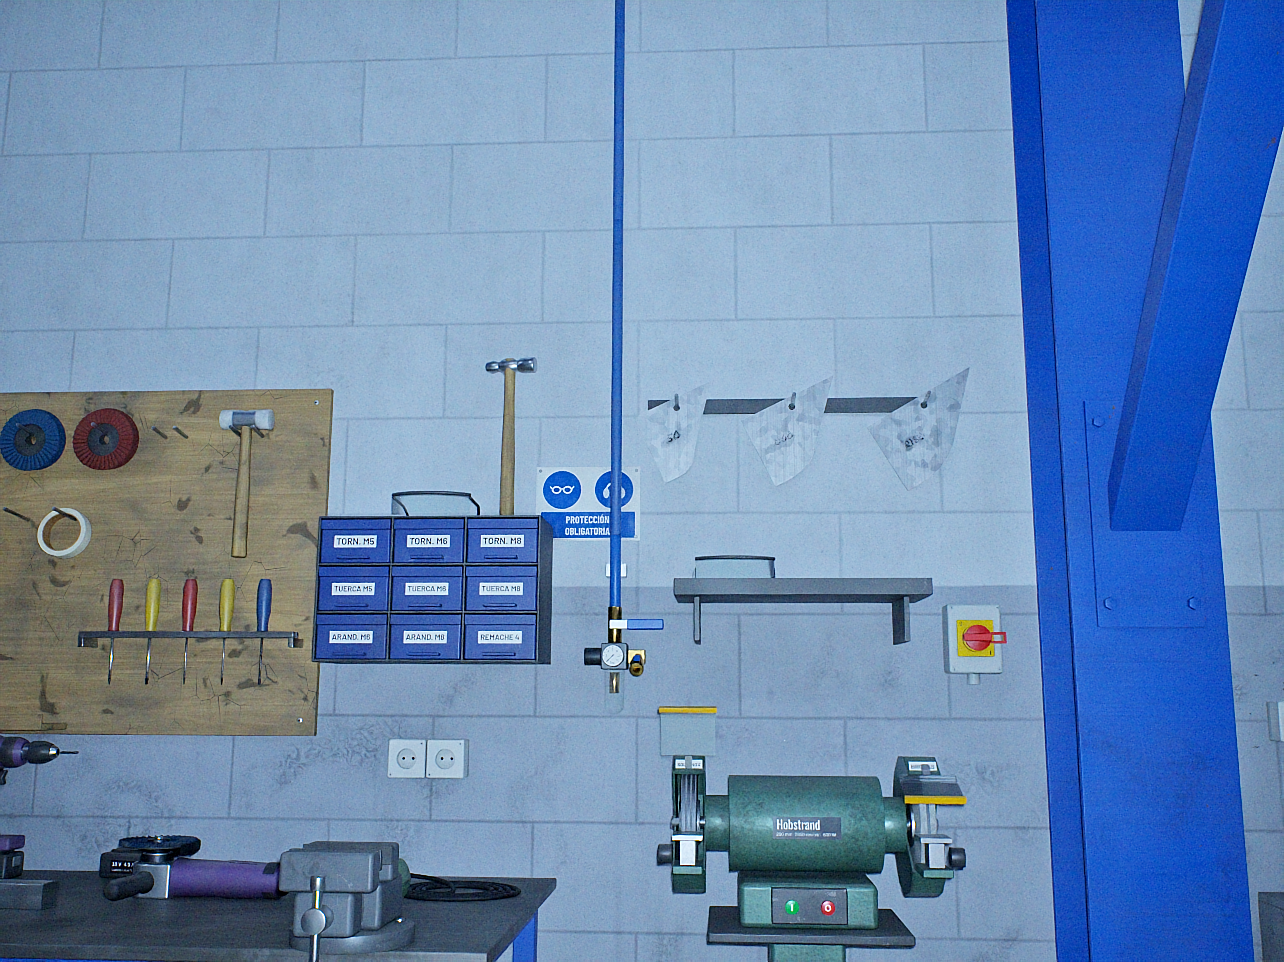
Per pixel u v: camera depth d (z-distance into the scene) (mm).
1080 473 2141
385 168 2593
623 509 2426
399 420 2493
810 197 2517
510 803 2344
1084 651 2087
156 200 2617
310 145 2615
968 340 2441
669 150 2556
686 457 2419
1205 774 2039
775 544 2396
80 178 2638
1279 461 2358
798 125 2547
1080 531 2123
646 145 2562
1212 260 1826
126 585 2449
